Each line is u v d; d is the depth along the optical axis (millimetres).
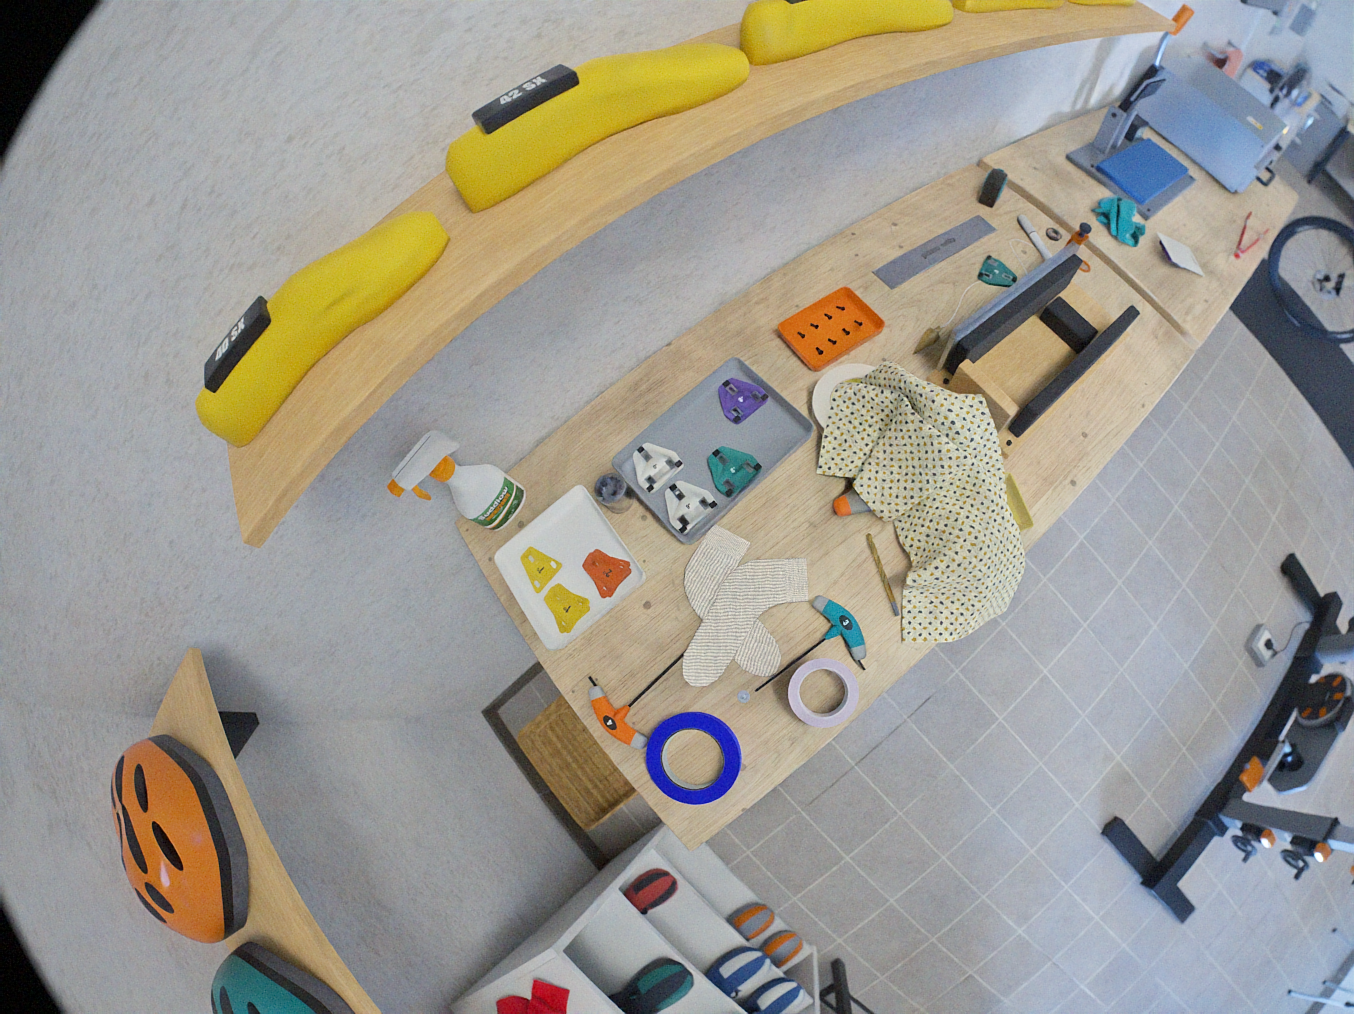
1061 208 886
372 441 507
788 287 820
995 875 1370
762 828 1423
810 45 353
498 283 301
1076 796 1426
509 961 654
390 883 648
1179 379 1802
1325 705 1141
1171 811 1392
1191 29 856
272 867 299
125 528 240
